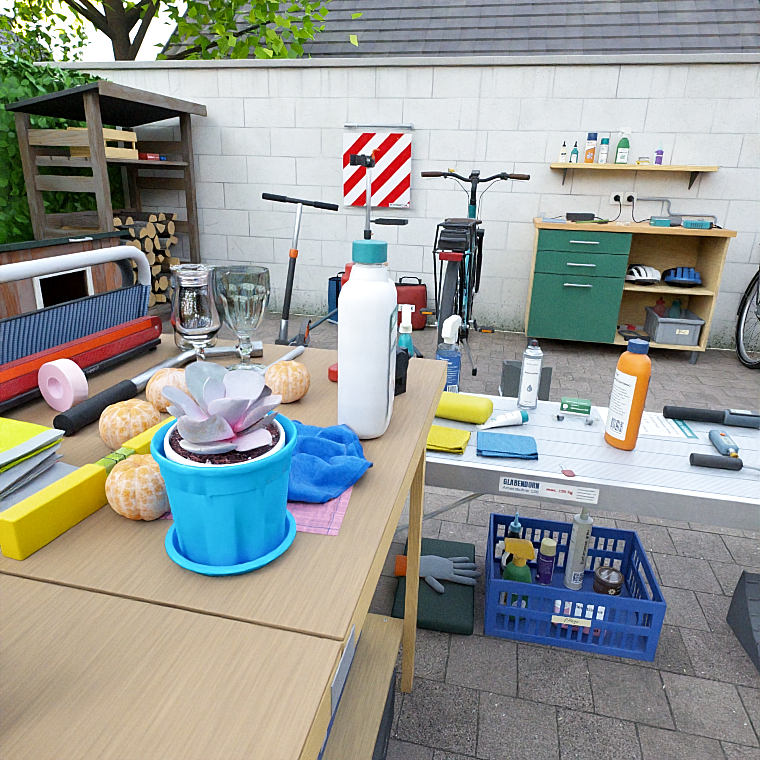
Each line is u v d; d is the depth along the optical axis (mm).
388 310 676
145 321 1020
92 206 4260
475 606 1533
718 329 4011
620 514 1981
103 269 3309
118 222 3820
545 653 1387
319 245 4458
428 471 1248
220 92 4257
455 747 1150
